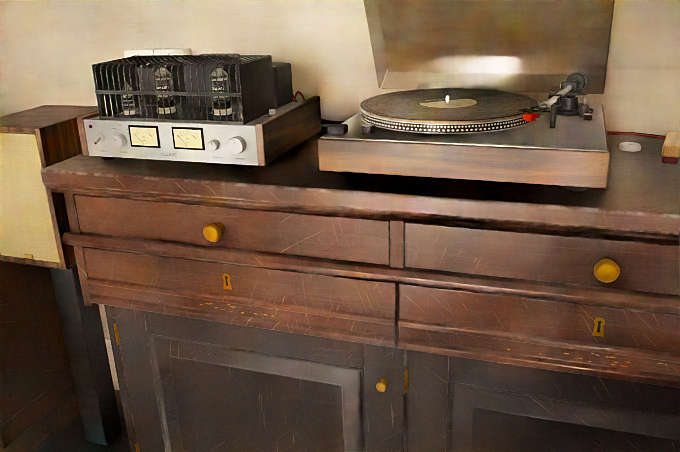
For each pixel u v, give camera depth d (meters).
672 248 0.916
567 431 1.129
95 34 1.650
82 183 1.182
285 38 1.491
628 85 1.292
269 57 1.193
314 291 1.133
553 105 1.035
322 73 1.491
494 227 0.984
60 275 1.598
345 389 1.256
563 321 1.005
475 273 1.026
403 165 1.010
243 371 1.321
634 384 1.060
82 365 1.682
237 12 1.507
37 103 1.784
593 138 0.976
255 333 1.277
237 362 1.322
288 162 1.184
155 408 1.439
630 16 1.250
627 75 1.286
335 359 1.236
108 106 1.234
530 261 0.990
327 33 1.455
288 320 1.172
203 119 1.181
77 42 1.676
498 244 0.998
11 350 1.788
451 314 1.063
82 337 1.647
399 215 1.014
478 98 1.171
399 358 1.189
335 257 1.098
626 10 1.248
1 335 1.751
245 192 1.076
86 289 1.309
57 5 1.658
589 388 1.088
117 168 1.189
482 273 1.022
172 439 1.466
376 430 1.261
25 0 1.684
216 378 1.351
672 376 0.976
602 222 0.905
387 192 1.002
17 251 1.500
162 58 1.227
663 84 1.271
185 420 1.423
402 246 1.050
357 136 1.039
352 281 1.102
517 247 0.990
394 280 1.061
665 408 1.056
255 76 1.147
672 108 1.280
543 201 0.938
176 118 1.199
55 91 1.750
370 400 1.242
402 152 1.003
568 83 1.130
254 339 1.283
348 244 1.082
